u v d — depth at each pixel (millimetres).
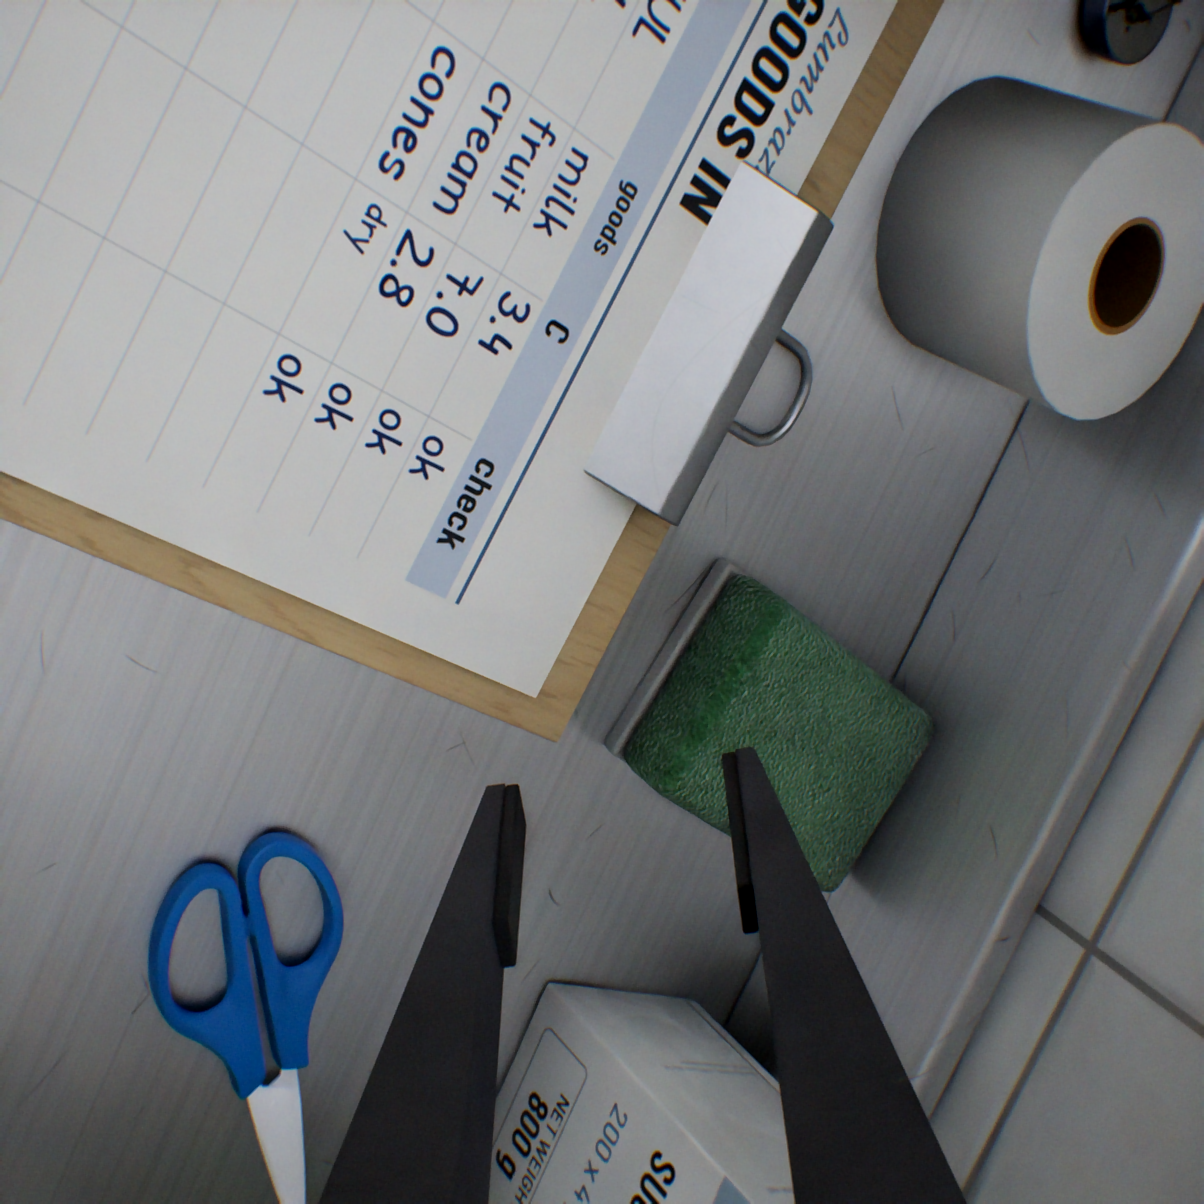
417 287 436
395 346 439
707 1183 500
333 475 442
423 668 484
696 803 526
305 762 477
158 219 391
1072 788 551
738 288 486
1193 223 510
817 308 523
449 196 432
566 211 453
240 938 478
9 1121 464
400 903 516
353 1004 520
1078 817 559
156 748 448
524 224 447
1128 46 541
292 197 408
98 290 390
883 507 573
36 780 431
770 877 214
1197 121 572
